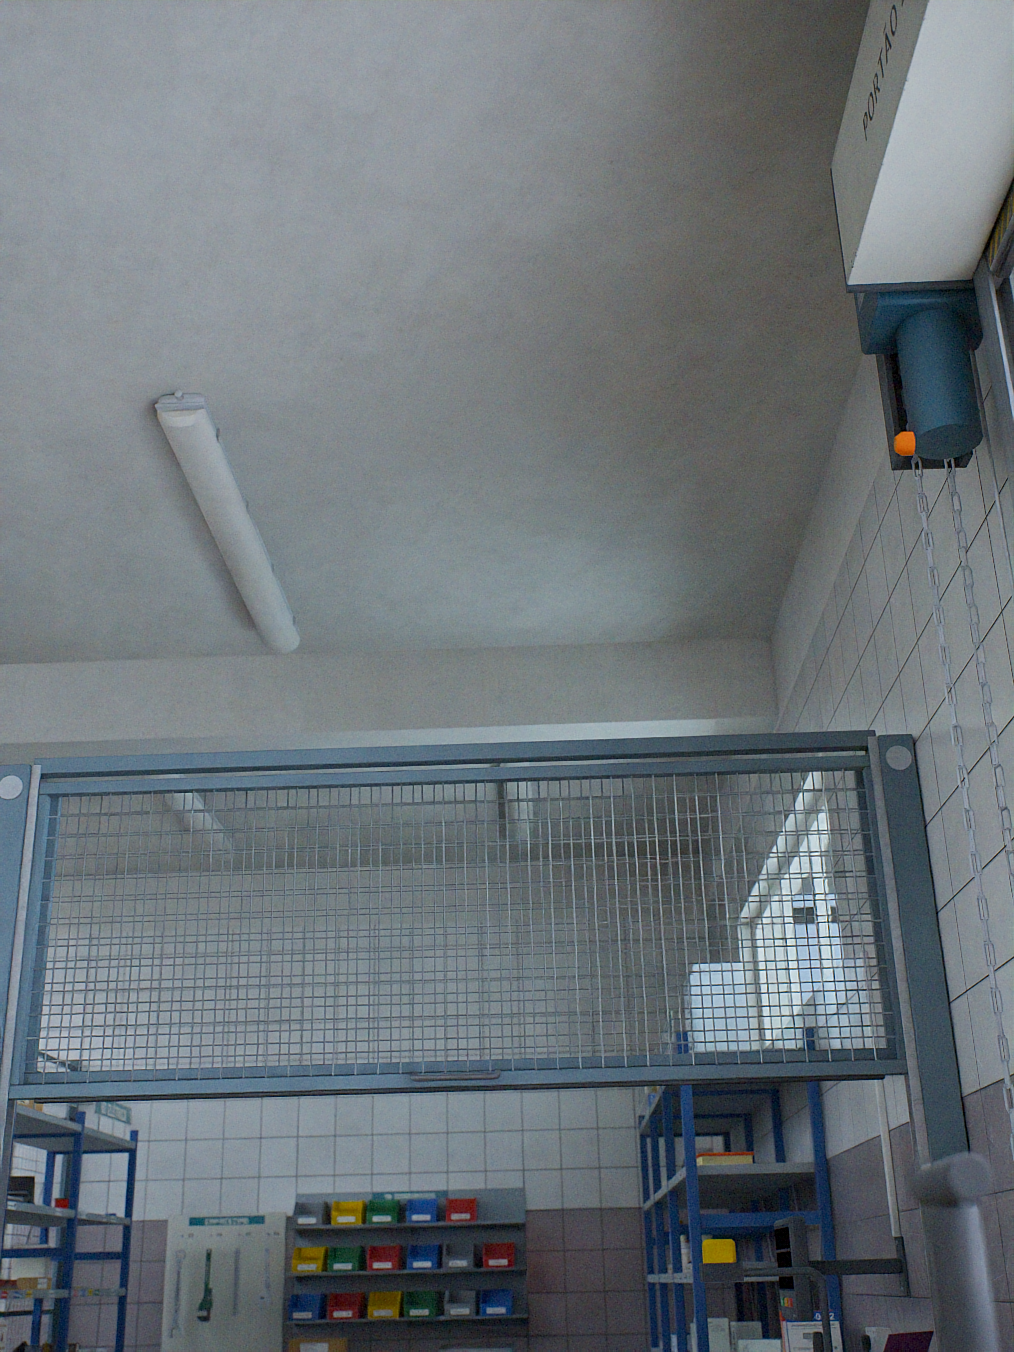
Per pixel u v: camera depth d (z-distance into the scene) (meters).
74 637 5.417
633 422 4.145
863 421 3.884
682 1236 6.110
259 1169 7.862
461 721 5.482
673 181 3.237
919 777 3.433
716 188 3.261
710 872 7.931
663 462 4.353
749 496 4.555
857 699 4.079
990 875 2.909
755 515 4.670
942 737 3.223
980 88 2.203
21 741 5.514
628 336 3.766
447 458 4.303
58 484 4.389
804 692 4.899
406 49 2.873
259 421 4.095
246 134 3.075
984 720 2.912
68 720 5.539
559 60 2.908
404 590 5.115
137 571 4.932
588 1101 7.934
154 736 5.503
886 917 3.329
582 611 5.311
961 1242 0.930
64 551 4.786
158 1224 7.776
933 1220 0.943
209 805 7.339
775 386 3.994
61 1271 7.656
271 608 5.007
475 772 3.493
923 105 2.232
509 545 4.821
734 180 3.239
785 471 4.418
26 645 5.474
